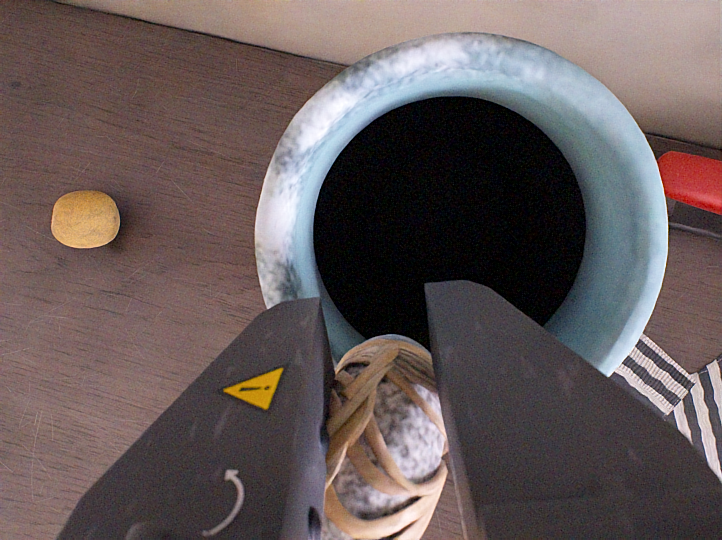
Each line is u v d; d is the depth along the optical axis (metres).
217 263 0.427
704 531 0.056
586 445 0.078
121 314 0.423
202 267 0.427
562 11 0.327
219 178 0.442
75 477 0.400
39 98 0.469
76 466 0.401
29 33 0.483
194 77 0.463
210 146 0.448
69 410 0.410
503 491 0.072
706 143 0.421
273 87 0.455
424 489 0.114
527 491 0.071
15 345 0.424
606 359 0.165
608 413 0.083
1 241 0.443
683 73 0.350
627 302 0.163
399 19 0.379
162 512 0.076
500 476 0.074
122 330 0.420
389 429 0.117
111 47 0.474
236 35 0.463
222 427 0.091
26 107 0.468
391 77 0.158
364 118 0.185
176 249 0.431
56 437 0.407
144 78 0.466
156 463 0.086
